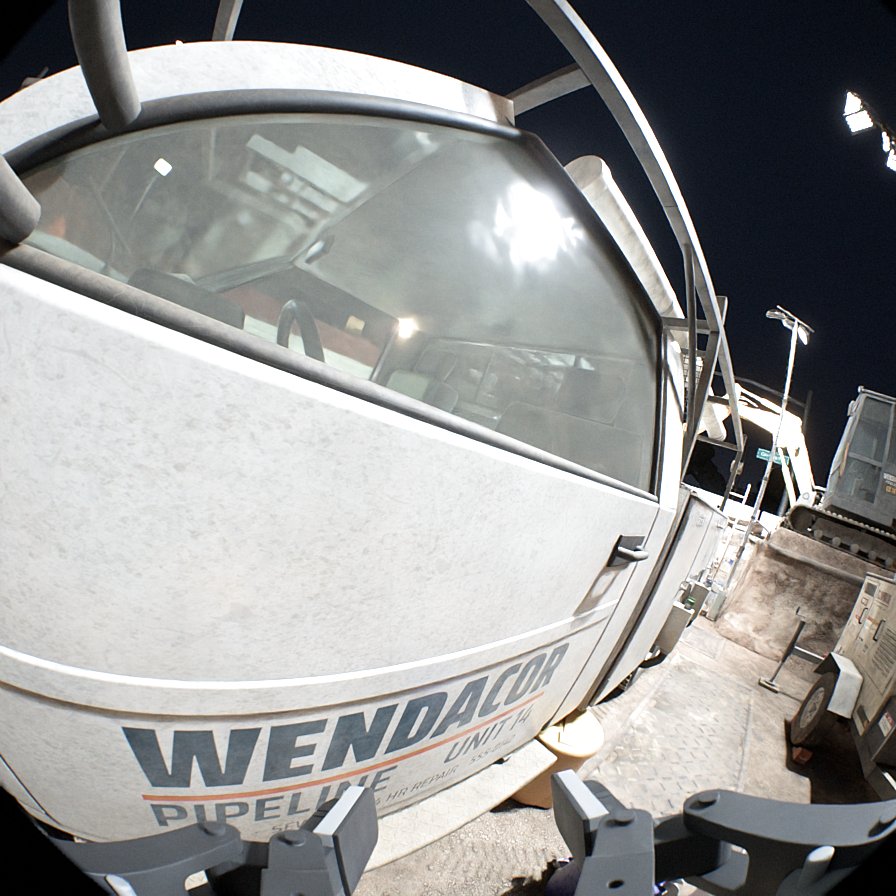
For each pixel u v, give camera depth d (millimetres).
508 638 510
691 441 1157
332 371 262
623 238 1029
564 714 949
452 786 676
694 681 2179
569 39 386
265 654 250
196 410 189
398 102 297
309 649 279
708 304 1035
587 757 915
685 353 1261
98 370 141
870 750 490
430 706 427
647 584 1098
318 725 302
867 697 839
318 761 312
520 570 474
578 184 877
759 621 3198
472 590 415
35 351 108
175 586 192
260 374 214
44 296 105
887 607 1160
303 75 221
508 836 746
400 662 364
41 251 103
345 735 332
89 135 107
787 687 2107
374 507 296
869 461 3071
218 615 218
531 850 684
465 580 401
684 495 1102
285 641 261
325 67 232
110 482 155
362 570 302
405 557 332
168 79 136
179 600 195
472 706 507
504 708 599
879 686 779
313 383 248
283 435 232
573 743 951
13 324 92
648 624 1207
